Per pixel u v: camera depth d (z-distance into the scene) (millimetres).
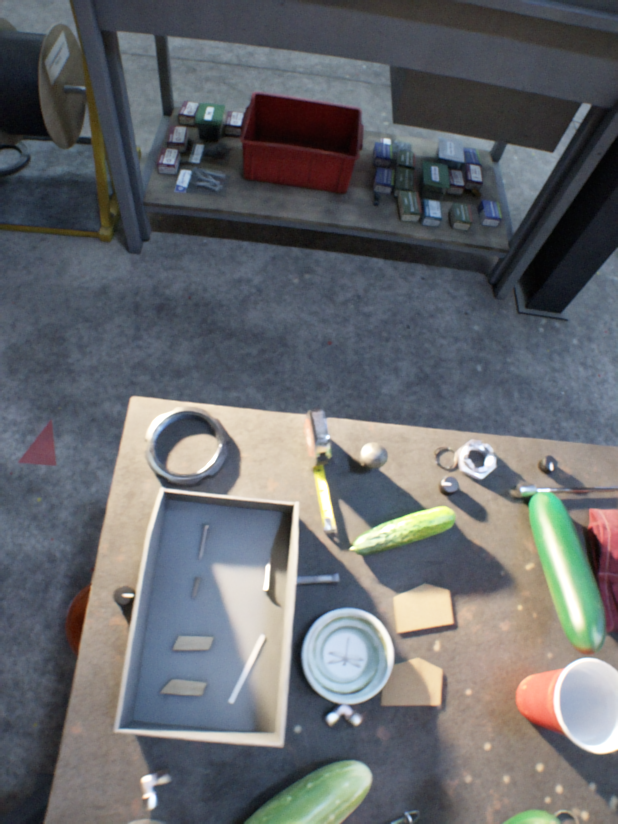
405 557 610
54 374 1649
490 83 1261
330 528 607
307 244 1997
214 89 2392
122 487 613
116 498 606
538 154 2433
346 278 1942
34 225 1857
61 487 1490
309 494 633
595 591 518
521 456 684
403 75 1382
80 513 1463
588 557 630
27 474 1495
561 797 506
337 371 1760
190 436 651
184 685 516
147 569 523
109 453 1553
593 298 2040
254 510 614
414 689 541
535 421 1752
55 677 1265
